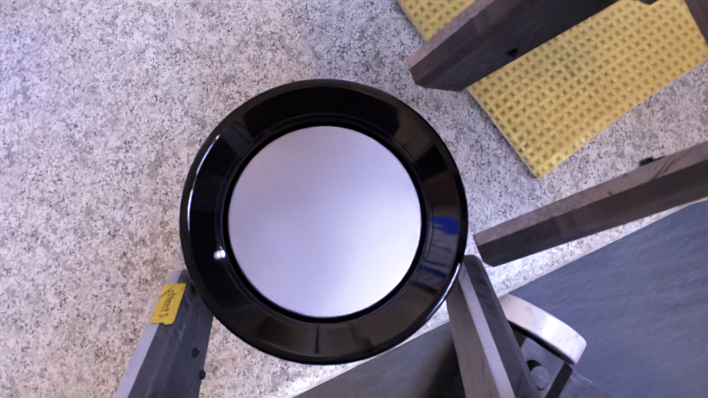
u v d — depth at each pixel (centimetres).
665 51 34.1
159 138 33.5
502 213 33.3
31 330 31.3
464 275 14.8
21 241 32.2
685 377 119.4
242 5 35.3
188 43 34.7
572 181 33.7
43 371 30.9
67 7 34.9
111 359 31.1
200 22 35.0
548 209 11.6
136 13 35.0
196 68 34.4
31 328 31.3
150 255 32.2
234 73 34.4
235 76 34.4
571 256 33.2
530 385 11.3
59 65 34.2
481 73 14.5
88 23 34.7
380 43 35.0
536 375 94.5
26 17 34.7
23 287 31.7
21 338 31.2
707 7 8.2
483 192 33.5
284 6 35.3
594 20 34.4
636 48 34.2
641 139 34.3
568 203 11.2
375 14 35.4
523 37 13.0
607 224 10.8
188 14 35.0
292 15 35.2
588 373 119.0
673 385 119.0
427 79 13.9
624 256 123.8
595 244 33.3
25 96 33.8
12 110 33.6
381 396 117.0
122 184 32.9
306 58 34.7
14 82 33.9
